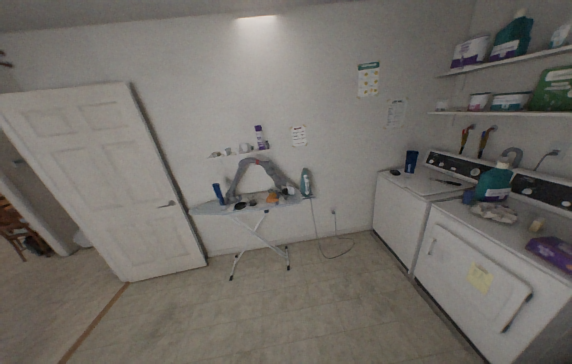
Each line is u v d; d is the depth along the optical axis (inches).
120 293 75.17
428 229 53.88
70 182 58.95
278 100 63.48
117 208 65.19
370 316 56.59
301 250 86.10
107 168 59.31
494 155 59.30
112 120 54.35
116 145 57.47
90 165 58.08
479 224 41.18
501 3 52.16
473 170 57.60
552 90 41.03
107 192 62.39
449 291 49.70
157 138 64.08
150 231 71.40
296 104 64.71
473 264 40.91
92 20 47.98
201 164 69.78
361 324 54.86
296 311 60.56
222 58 56.59
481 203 44.61
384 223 77.96
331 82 63.04
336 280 69.42
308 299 63.85
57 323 66.40
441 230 48.06
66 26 49.18
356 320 56.01
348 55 60.22
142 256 75.20
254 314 61.23
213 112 62.68
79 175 58.65
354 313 57.92
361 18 56.43
